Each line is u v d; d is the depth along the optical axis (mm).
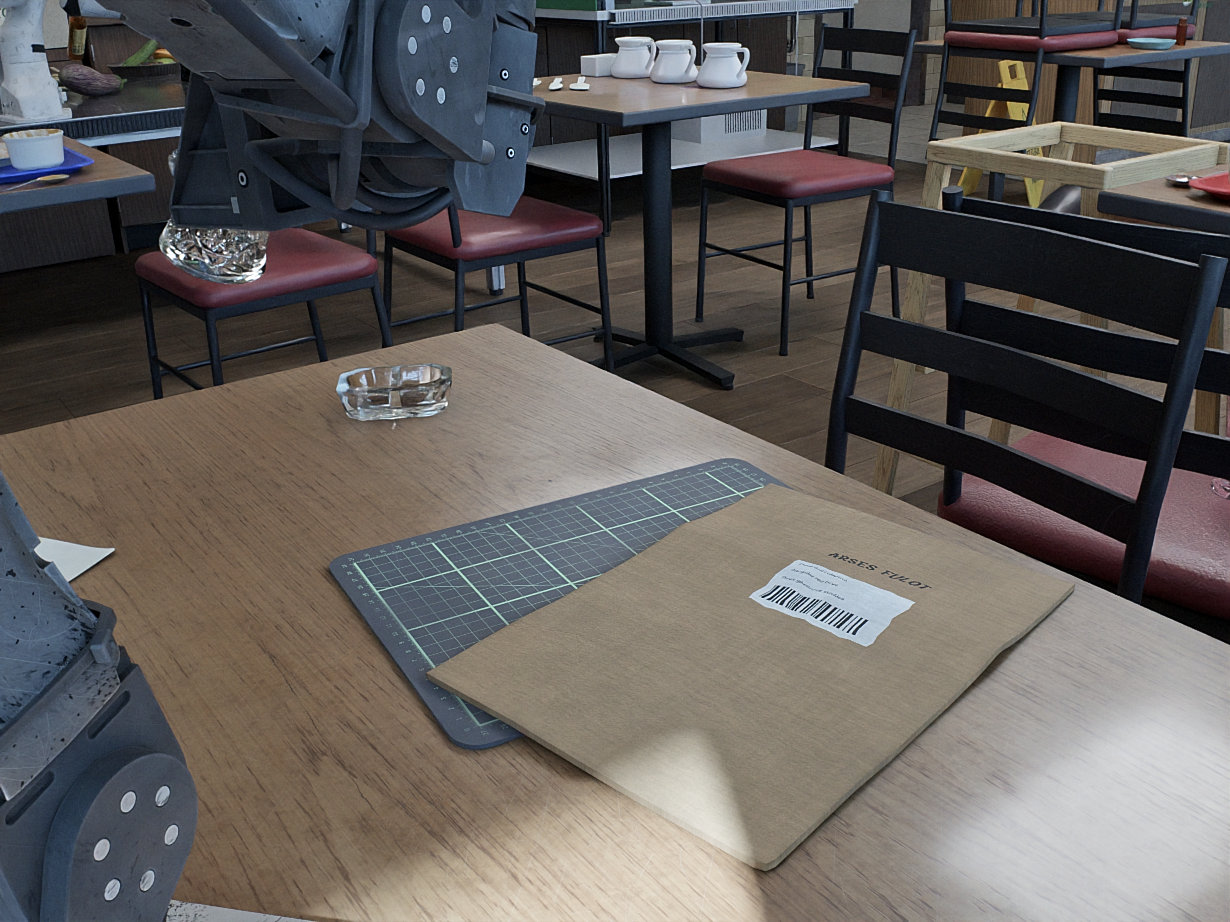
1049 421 1274
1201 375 1134
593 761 544
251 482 850
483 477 848
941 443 1209
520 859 494
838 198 3322
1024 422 1298
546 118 5650
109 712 323
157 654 645
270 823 518
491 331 1162
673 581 689
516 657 619
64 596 306
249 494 831
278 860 496
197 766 555
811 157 3511
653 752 548
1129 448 1217
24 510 816
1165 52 3686
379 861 495
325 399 1001
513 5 477
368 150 460
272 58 339
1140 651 623
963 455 1193
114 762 317
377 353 1109
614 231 4849
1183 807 510
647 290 3258
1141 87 5458
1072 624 649
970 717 575
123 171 2084
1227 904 458
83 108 3303
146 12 348
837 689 589
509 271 4309
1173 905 459
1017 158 2028
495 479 844
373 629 658
